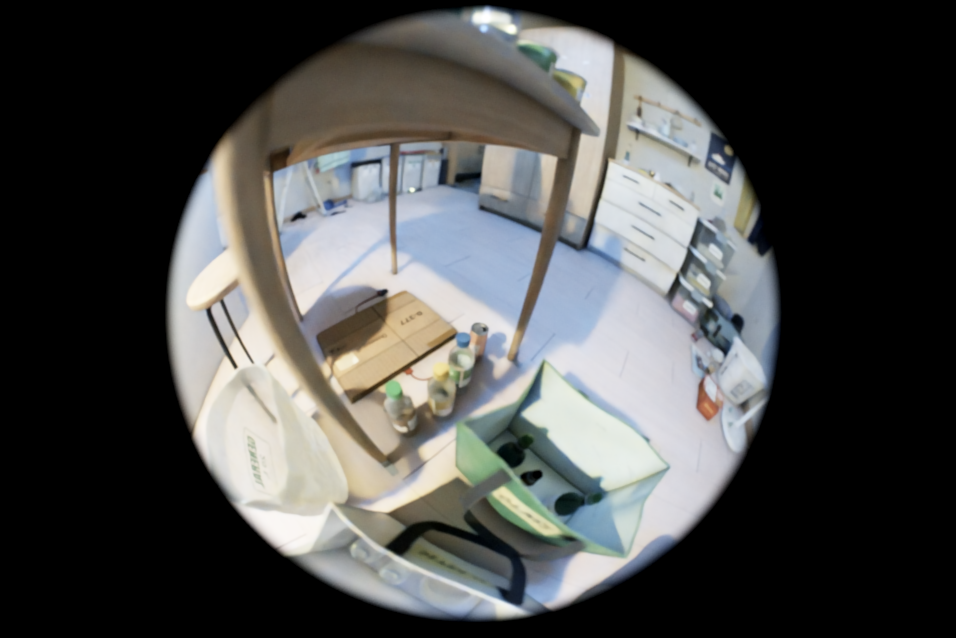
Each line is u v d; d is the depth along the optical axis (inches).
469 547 11.50
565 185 15.16
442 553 7.82
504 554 7.80
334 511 6.21
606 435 13.16
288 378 21.62
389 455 18.30
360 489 14.54
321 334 26.92
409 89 4.03
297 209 70.97
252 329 25.48
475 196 98.93
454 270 44.72
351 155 76.05
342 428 9.83
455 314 35.20
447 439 20.79
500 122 7.47
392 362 25.77
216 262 9.95
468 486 17.00
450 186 116.20
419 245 51.85
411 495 15.40
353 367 24.19
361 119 3.88
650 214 44.06
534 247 58.76
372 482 15.53
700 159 25.48
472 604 5.58
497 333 33.18
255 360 21.53
